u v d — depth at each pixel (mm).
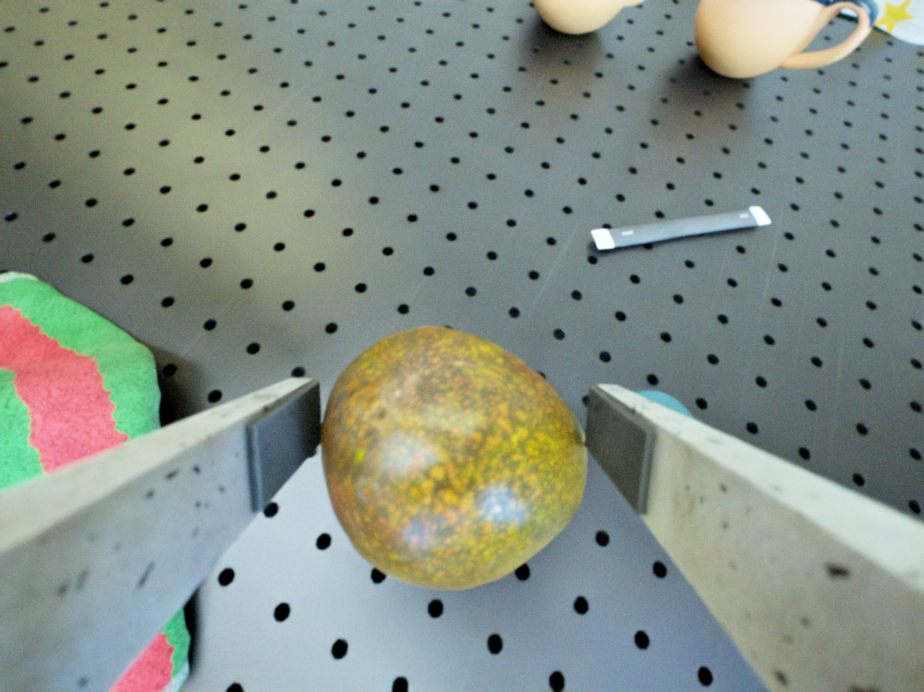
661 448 69
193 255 177
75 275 169
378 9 261
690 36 277
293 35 244
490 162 214
